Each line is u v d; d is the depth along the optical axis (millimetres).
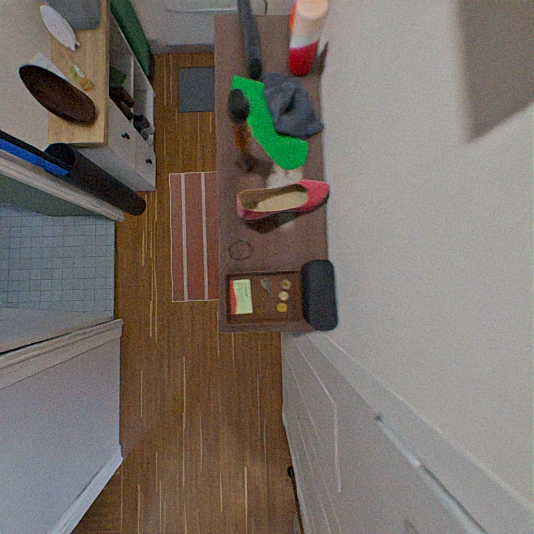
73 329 927
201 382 1158
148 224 1211
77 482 868
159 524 1114
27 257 1199
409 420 177
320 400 443
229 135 358
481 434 122
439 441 148
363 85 239
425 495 166
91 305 1183
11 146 585
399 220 186
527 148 98
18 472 658
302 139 355
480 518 122
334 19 314
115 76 1003
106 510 1118
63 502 805
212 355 1167
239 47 368
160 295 1187
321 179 354
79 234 1207
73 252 1201
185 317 1179
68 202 1003
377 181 217
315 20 284
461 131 129
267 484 1127
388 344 207
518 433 105
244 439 1140
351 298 284
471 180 124
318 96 363
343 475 331
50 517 754
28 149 638
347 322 299
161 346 1170
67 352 836
